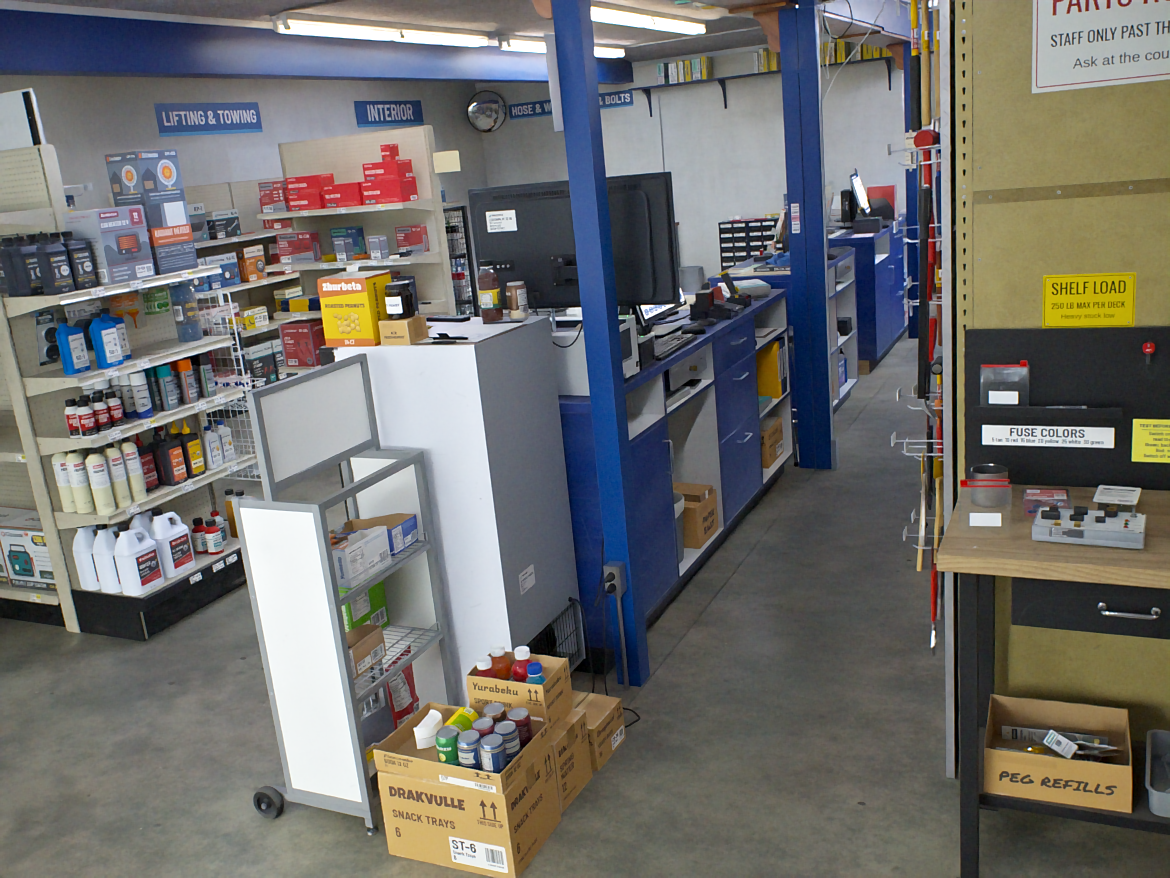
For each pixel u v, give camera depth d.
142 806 3.361
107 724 3.903
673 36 10.643
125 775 3.550
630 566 3.666
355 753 3.035
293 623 2.998
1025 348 2.656
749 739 3.392
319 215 7.698
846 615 4.173
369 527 3.400
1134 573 2.208
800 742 3.347
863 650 3.885
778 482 5.811
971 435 2.769
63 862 3.118
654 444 4.087
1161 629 2.248
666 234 3.550
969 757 2.526
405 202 6.971
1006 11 2.500
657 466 4.121
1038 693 2.915
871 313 7.907
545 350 3.539
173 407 4.796
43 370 4.557
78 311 4.566
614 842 2.959
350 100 10.834
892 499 5.381
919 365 2.874
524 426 3.425
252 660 4.303
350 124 10.845
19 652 4.605
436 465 3.316
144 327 5.028
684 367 4.354
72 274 4.351
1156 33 2.386
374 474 3.062
